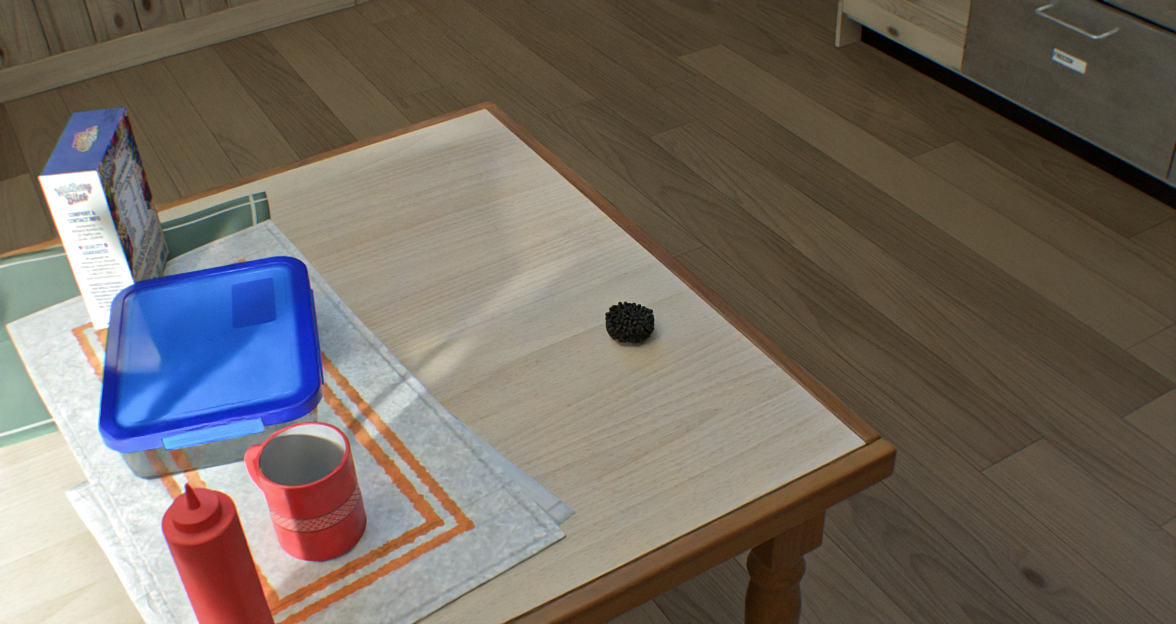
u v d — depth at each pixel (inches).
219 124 129.22
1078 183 111.50
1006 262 102.06
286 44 144.92
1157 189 108.10
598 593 39.20
